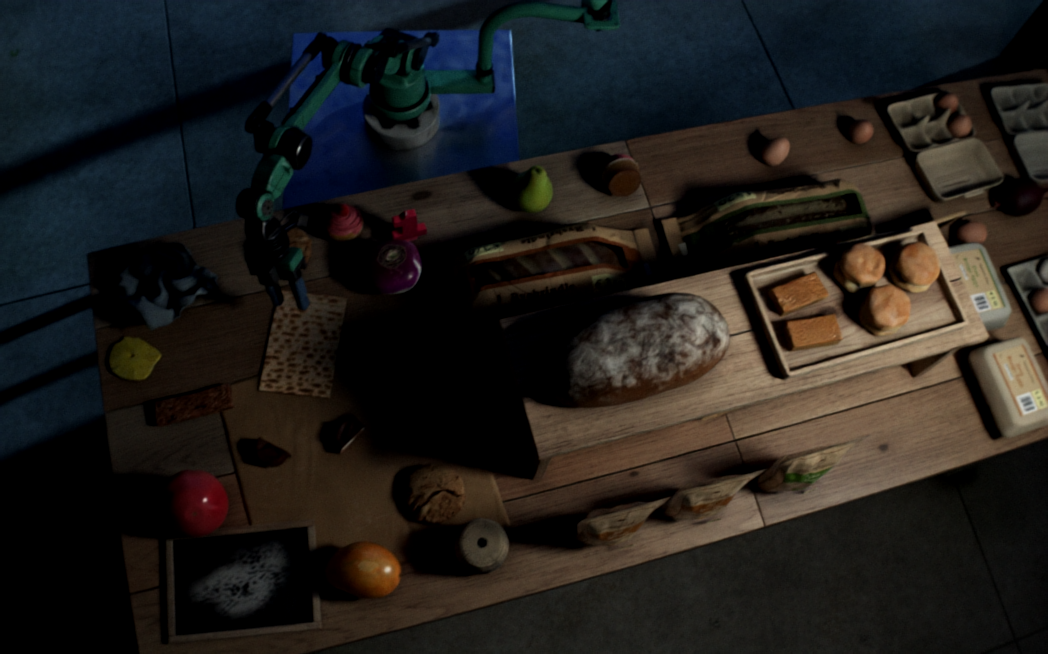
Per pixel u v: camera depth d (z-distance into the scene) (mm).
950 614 2123
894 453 1403
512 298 1347
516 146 1723
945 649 2091
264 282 1269
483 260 1363
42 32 2548
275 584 1260
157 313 1345
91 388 2172
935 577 2154
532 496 1338
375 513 1311
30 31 2547
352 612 1259
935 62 2747
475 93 1682
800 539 2167
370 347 1402
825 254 1280
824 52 2720
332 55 1329
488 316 1352
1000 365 1395
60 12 2579
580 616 2066
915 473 1393
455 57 1790
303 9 2634
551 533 1320
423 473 1312
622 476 1359
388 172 1683
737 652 2059
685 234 1492
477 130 1730
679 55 2669
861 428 1414
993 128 1655
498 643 2031
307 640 1240
